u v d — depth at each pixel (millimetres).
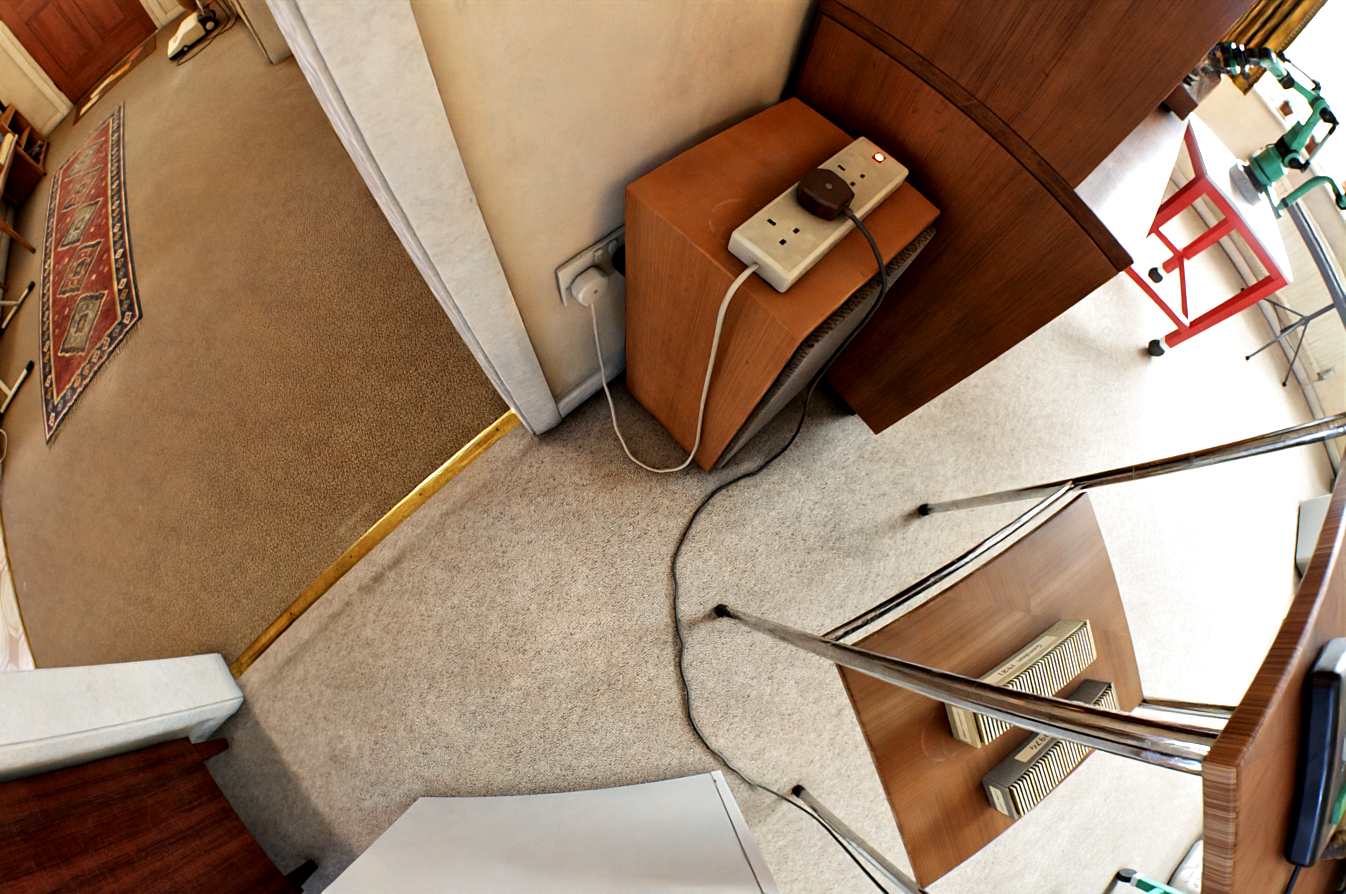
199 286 1057
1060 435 1120
